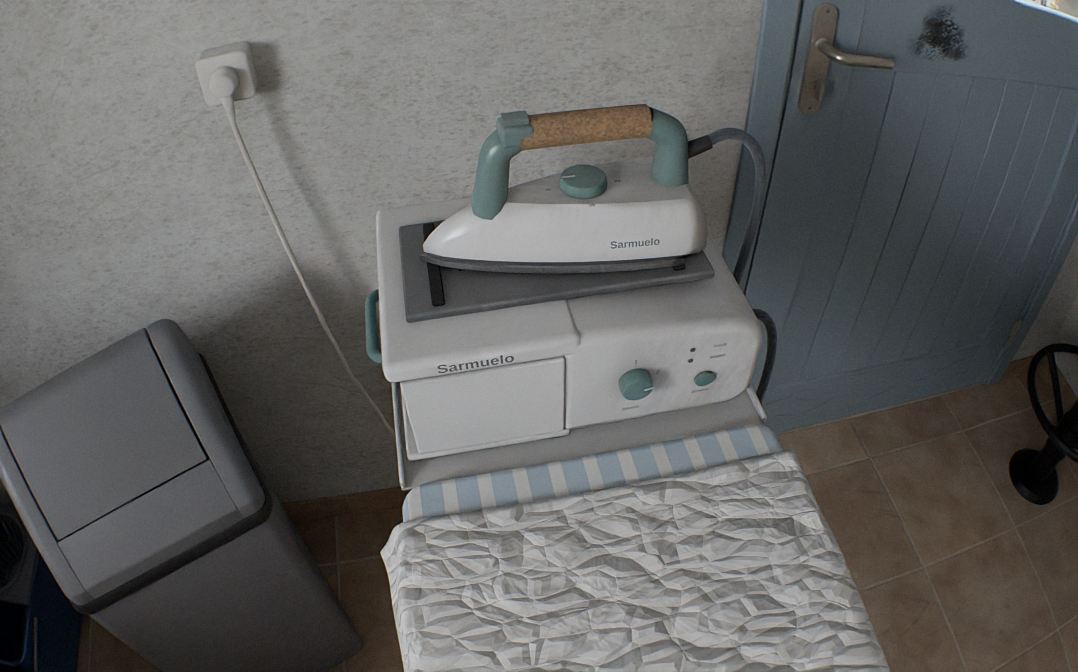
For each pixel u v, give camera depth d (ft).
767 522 2.020
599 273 2.152
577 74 3.096
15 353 3.505
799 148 3.621
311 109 2.956
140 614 2.913
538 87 3.110
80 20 2.327
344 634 4.212
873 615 4.562
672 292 2.177
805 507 2.047
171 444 2.812
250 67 2.650
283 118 2.955
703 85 3.246
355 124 3.060
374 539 5.160
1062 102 3.651
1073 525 4.819
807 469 5.479
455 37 2.856
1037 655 4.066
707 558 1.951
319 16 2.652
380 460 4.908
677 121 1.977
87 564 2.609
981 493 5.181
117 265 3.286
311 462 4.782
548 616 1.848
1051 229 4.549
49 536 2.533
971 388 5.971
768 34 3.044
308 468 4.826
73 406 2.618
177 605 3.048
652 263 2.120
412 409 2.091
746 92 3.312
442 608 1.866
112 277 3.330
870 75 3.365
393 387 2.476
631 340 2.062
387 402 4.473
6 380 3.633
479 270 2.148
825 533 1.986
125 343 2.754
